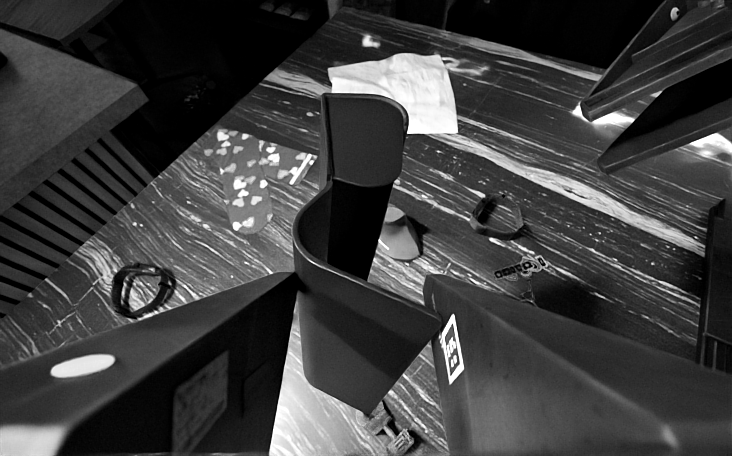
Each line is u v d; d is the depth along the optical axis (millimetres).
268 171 604
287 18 2325
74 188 887
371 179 123
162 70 2293
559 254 494
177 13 2680
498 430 60
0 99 720
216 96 2118
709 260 442
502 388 58
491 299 79
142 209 579
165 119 2032
